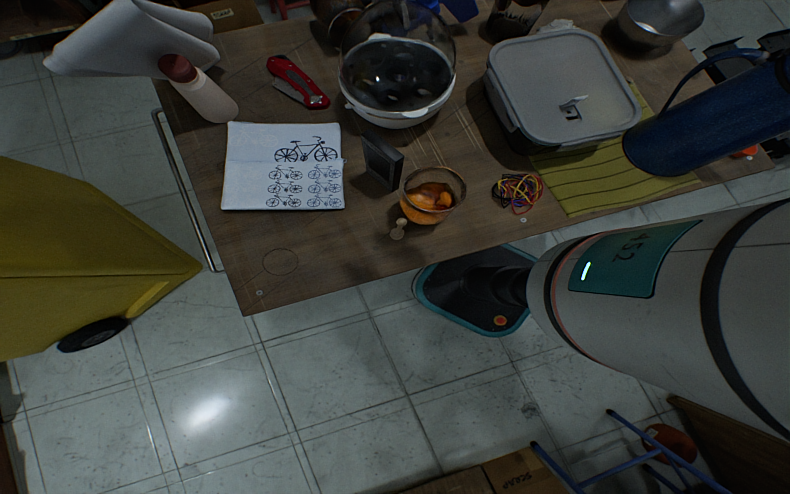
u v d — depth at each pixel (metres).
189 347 1.153
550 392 1.173
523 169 0.441
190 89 0.355
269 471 1.085
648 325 0.255
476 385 1.167
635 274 0.276
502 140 0.449
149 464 1.074
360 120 0.446
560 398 1.170
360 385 1.151
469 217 0.424
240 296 0.391
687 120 0.365
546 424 1.150
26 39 1.376
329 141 0.428
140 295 1.078
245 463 1.086
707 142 0.362
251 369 1.147
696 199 1.352
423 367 1.172
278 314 1.189
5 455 1.052
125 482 1.061
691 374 0.231
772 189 1.376
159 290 1.090
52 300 0.781
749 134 0.333
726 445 1.007
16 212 0.740
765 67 0.299
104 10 0.250
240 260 0.400
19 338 0.813
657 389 1.190
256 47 0.462
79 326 0.968
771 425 0.196
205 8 1.279
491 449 1.126
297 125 0.427
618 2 0.506
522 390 1.170
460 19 0.446
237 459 1.088
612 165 0.447
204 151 0.427
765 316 0.177
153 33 0.286
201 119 0.436
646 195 0.439
